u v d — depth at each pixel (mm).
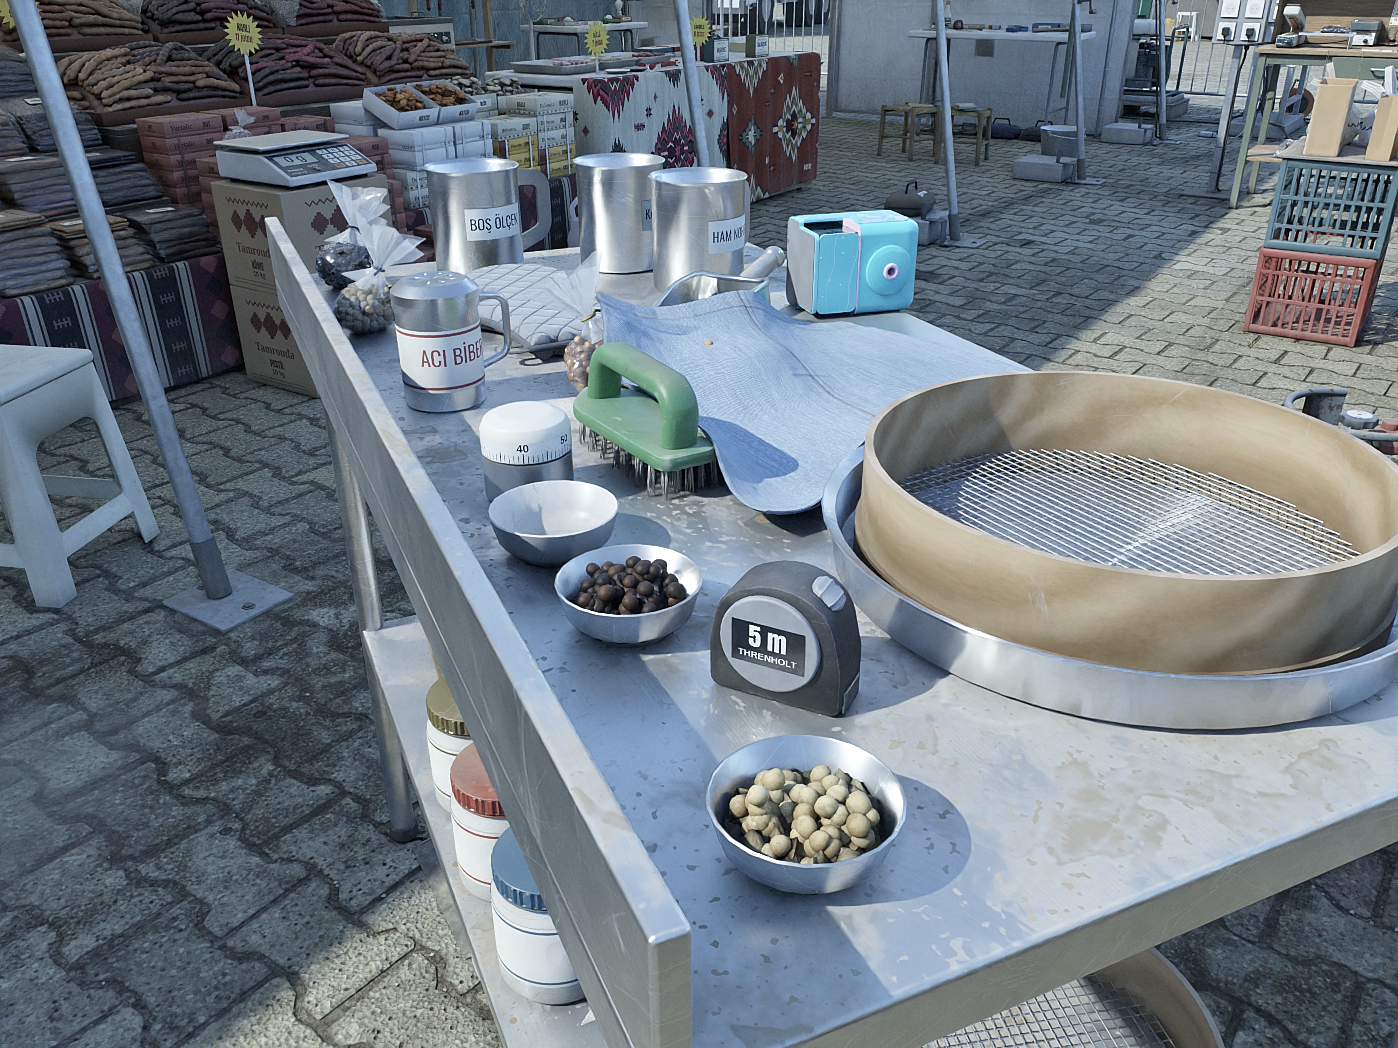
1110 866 465
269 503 2765
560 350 1059
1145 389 775
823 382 978
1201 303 4378
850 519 742
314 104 4358
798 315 1195
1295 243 3842
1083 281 4683
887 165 7384
